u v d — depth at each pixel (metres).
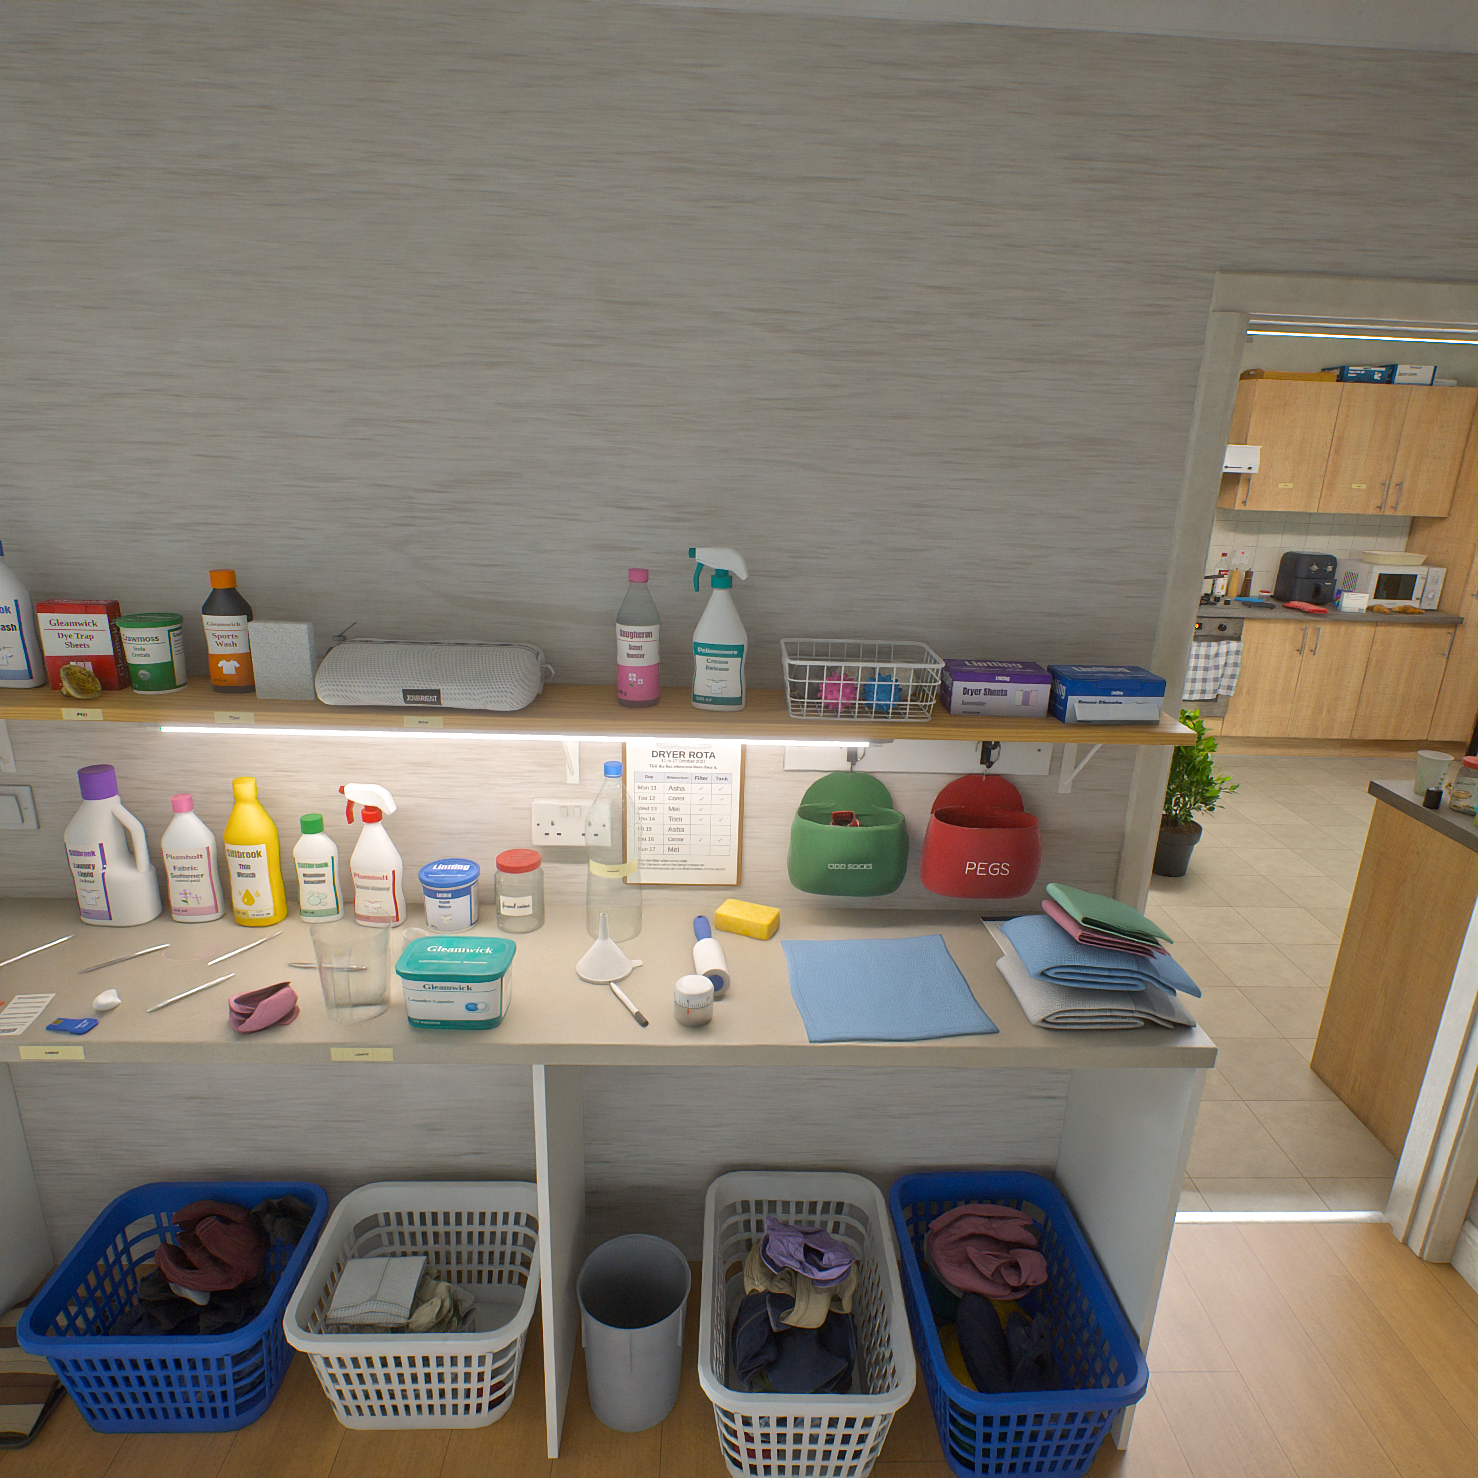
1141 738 1.570
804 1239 1.706
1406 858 2.520
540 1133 1.506
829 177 1.500
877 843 1.721
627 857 1.826
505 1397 1.817
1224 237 1.550
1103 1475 1.725
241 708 1.509
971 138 1.492
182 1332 1.796
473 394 1.575
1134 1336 1.695
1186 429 1.638
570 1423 1.780
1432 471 5.589
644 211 1.504
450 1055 1.433
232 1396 1.694
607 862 1.838
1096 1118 1.895
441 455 1.602
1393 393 5.447
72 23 1.400
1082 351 1.593
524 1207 1.977
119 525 1.614
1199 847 4.490
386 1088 1.971
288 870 1.816
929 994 1.595
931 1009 1.552
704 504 1.643
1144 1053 1.483
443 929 1.728
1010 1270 1.837
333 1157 2.017
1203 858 4.369
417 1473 1.685
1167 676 1.754
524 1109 2.000
